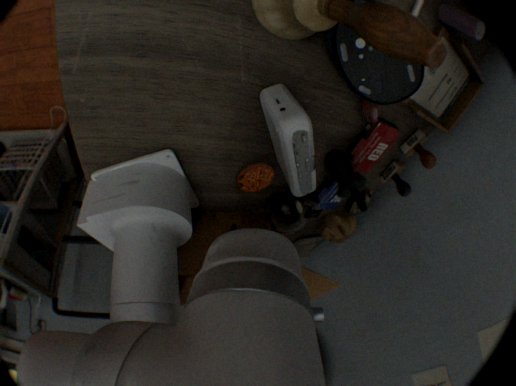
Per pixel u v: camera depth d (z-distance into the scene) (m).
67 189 1.201
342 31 0.147
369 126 0.282
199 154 0.280
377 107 0.240
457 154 0.292
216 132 0.258
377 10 0.067
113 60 0.162
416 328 0.334
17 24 0.462
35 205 0.954
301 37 0.176
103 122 0.209
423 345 0.304
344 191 0.290
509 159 0.188
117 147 0.240
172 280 0.216
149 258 0.208
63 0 0.100
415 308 0.350
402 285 0.394
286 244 0.153
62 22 0.115
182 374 0.058
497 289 0.188
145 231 0.225
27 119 0.852
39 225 0.734
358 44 0.150
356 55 0.156
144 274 0.195
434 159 0.285
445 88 0.232
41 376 0.080
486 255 0.224
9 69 0.599
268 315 0.081
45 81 0.750
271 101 0.196
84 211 0.233
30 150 0.865
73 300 0.828
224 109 0.235
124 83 0.183
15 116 0.801
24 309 0.672
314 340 0.082
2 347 0.470
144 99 0.203
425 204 0.362
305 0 0.112
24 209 0.614
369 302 0.477
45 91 0.788
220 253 0.142
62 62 0.144
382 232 0.467
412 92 0.160
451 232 0.301
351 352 0.497
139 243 0.214
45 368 0.087
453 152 0.300
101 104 0.192
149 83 0.191
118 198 0.224
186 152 0.273
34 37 0.560
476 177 0.255
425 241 0.356
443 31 0.159
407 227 0.402
